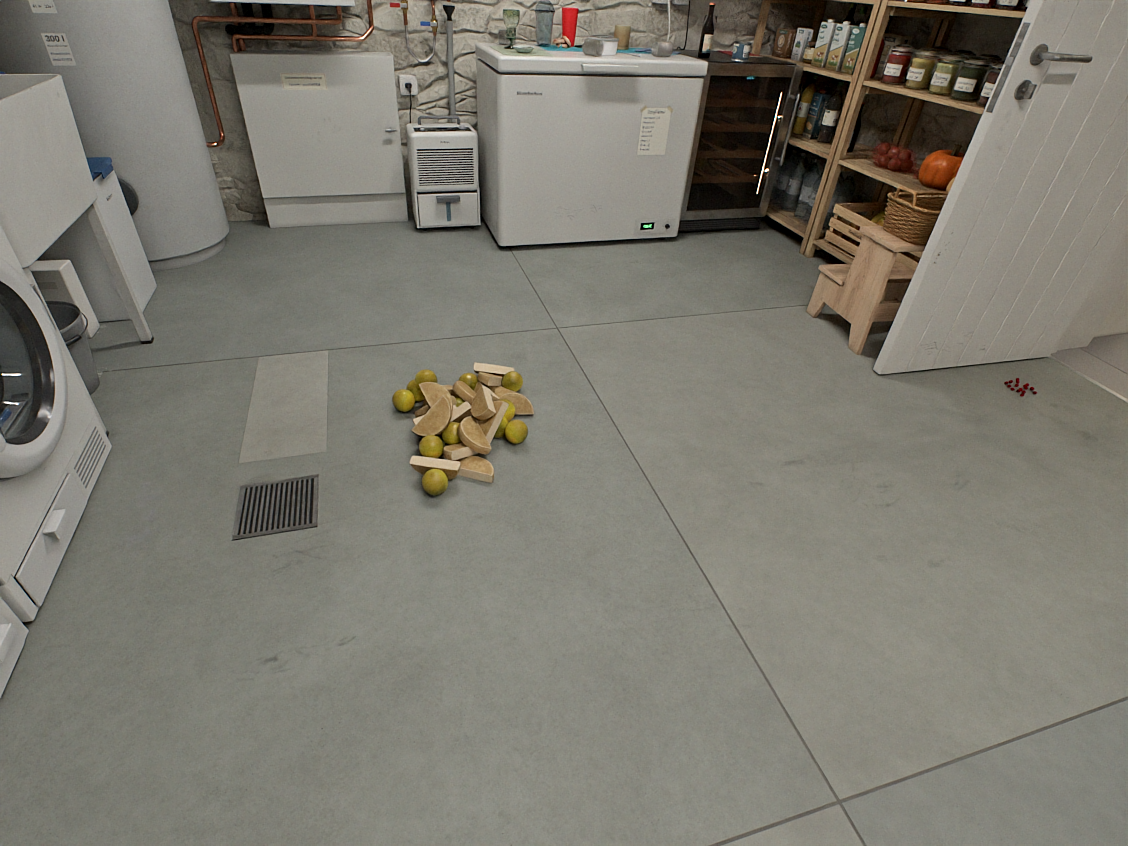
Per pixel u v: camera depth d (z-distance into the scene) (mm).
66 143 1674
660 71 2715
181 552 1425
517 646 1273
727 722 1164
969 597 1435
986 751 1140
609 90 2707
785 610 1380
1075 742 1161
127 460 1670
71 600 1304
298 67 2745
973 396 2164
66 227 1638
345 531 1505
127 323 2278
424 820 1004
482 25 2986
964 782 1093
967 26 2581
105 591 1327
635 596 1391
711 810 1038
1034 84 1631
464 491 1641
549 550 1489
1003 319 2217
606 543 1517
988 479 1793
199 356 2117
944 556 1537
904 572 1488
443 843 978
